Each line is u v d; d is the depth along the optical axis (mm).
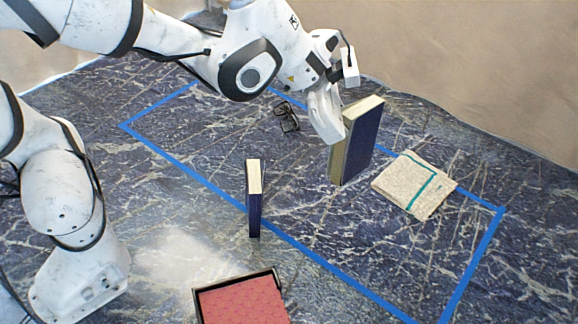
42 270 919
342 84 1609
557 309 1015
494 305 1012
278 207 1178
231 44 655
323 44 734
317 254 1080
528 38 1230
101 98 1461
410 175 1274
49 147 748
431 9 1363
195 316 948
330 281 1029
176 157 1287
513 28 1240
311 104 720
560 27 1167
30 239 1058
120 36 568
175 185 1210
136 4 571
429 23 1394
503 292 1038
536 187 1294
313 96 734
